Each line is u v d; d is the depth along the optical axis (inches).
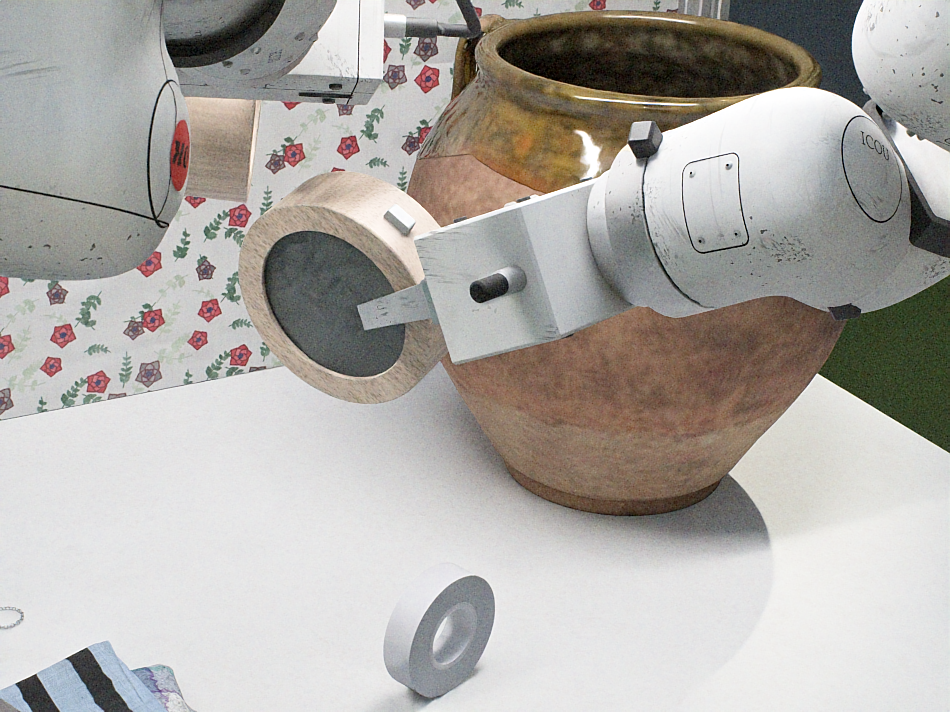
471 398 47.85
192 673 41.57
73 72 20.17
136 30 20.65
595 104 43.21
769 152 28.55
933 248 30.01
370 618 43.93
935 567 47.26
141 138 20.62
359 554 46.55
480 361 45.96
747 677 42.43
